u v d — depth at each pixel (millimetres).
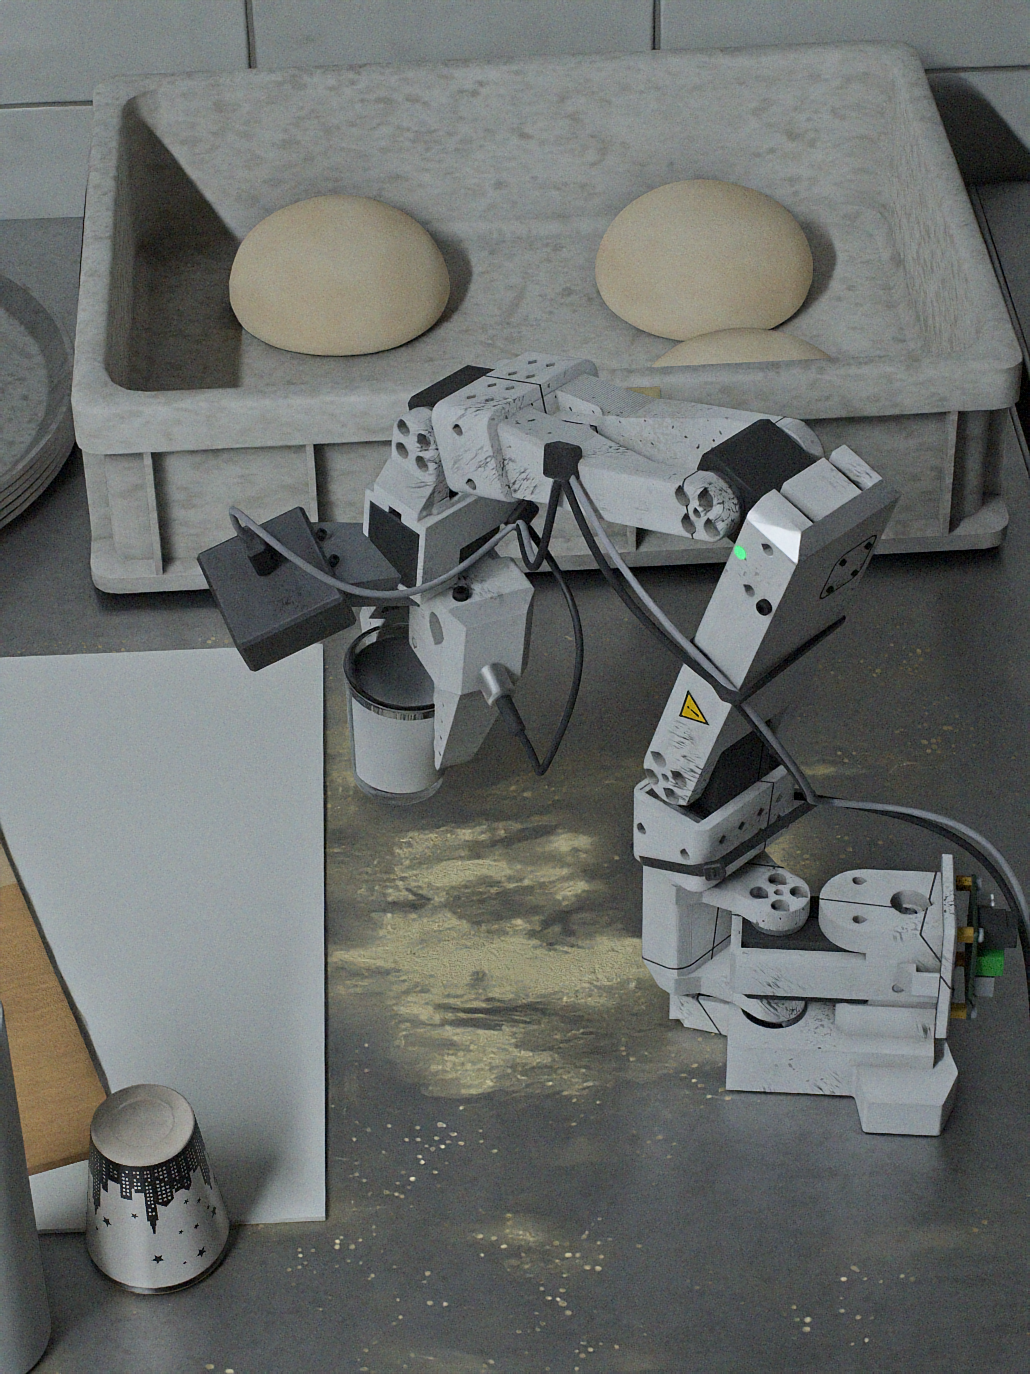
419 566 1168
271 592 1162
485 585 1190
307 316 1554
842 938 1153
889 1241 1133
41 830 1310
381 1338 1103
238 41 1654
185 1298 1119
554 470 1090
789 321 1587
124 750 1349
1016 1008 1223
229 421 1378
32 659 1398
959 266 1458
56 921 1267
